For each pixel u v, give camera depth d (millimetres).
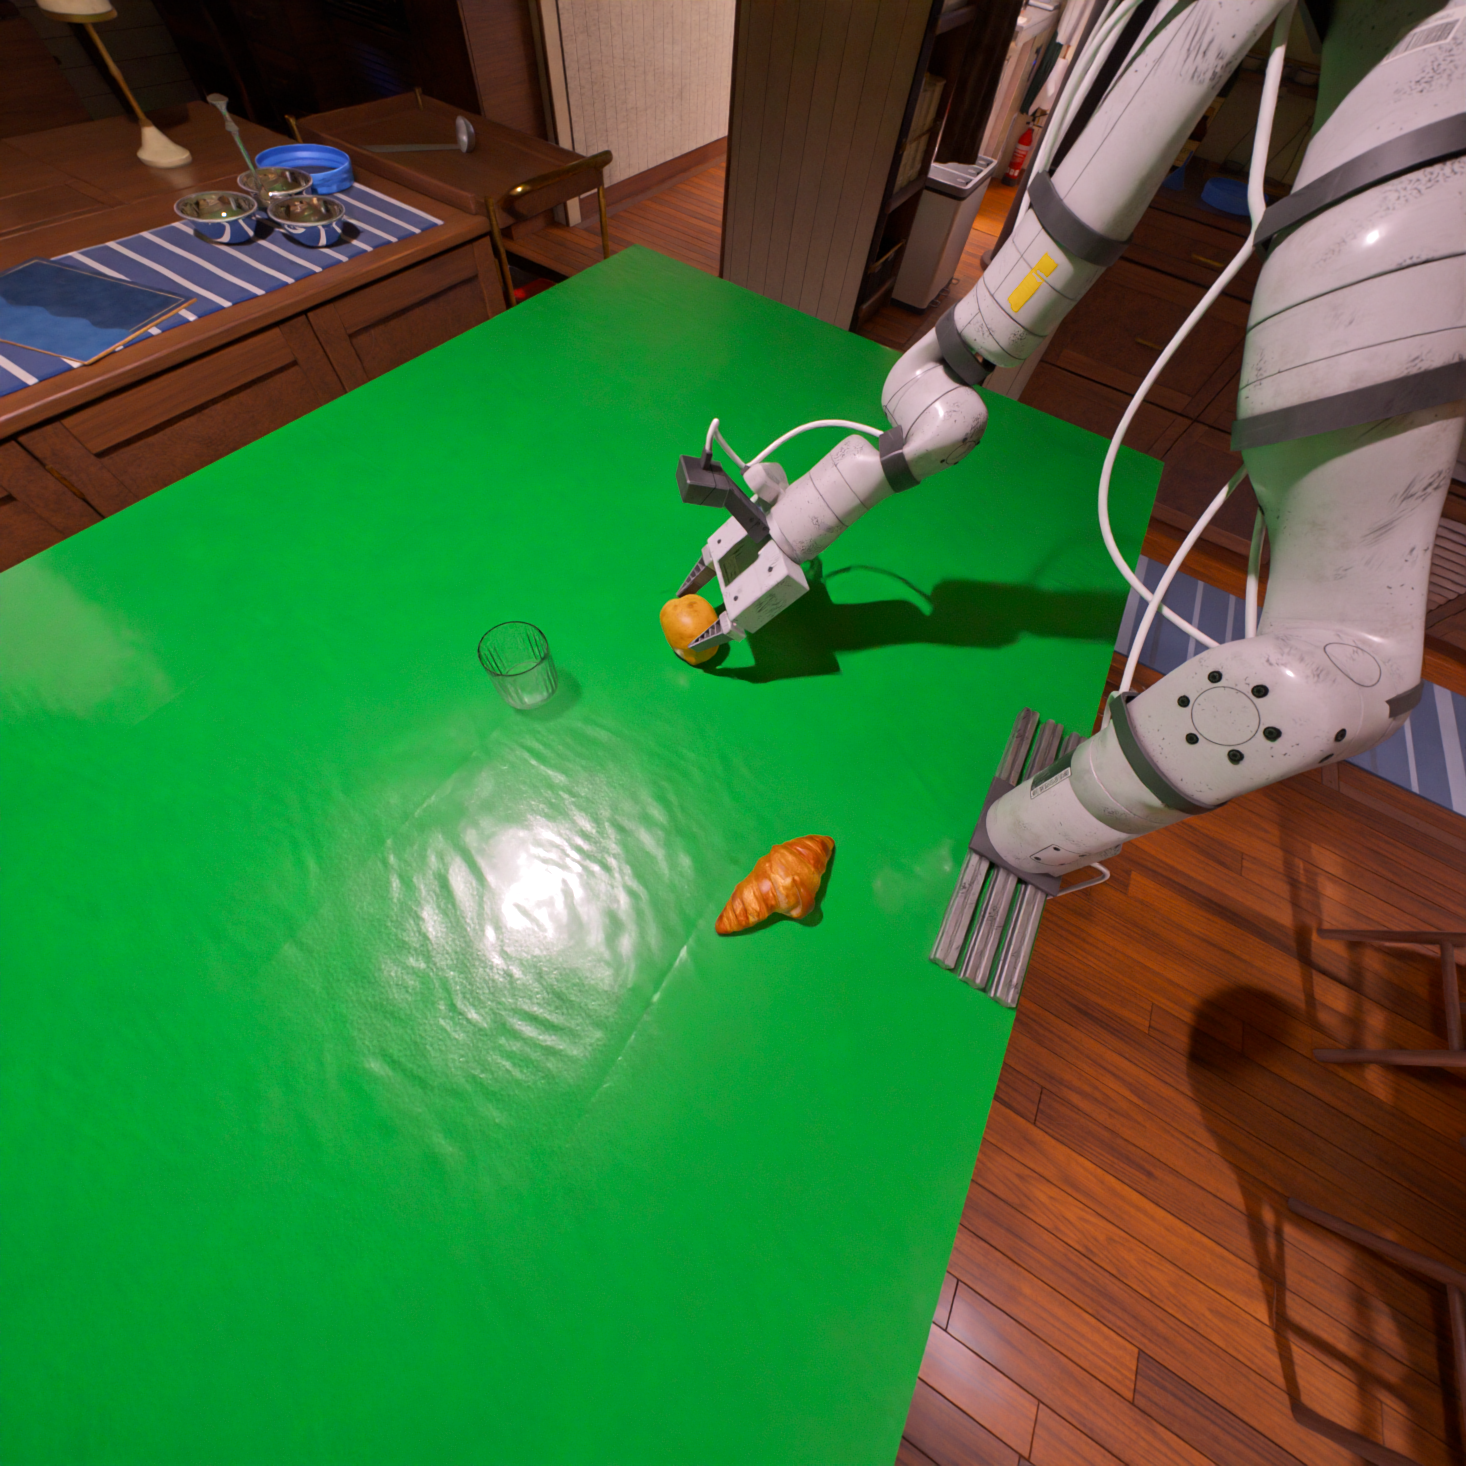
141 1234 395
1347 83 277
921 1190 455
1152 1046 1303
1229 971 1411
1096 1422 983
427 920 517
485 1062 467
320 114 1391
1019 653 762
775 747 648
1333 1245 1149
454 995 489
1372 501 293
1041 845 524
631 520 811
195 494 747
